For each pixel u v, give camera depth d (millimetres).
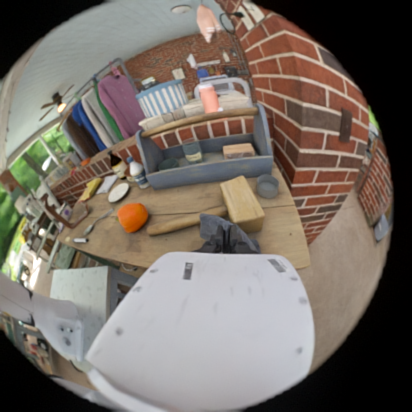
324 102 108
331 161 216
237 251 102
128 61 1852
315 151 230
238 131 456
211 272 67
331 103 93
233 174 370
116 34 598
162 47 1549
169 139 551
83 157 1033
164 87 523
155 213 407
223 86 2217
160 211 406
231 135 435
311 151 237
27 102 674
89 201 651
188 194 411
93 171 789
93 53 850
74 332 166
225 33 964
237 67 1707
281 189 299
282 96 230
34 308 108
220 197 361
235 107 531
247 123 418
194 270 71
